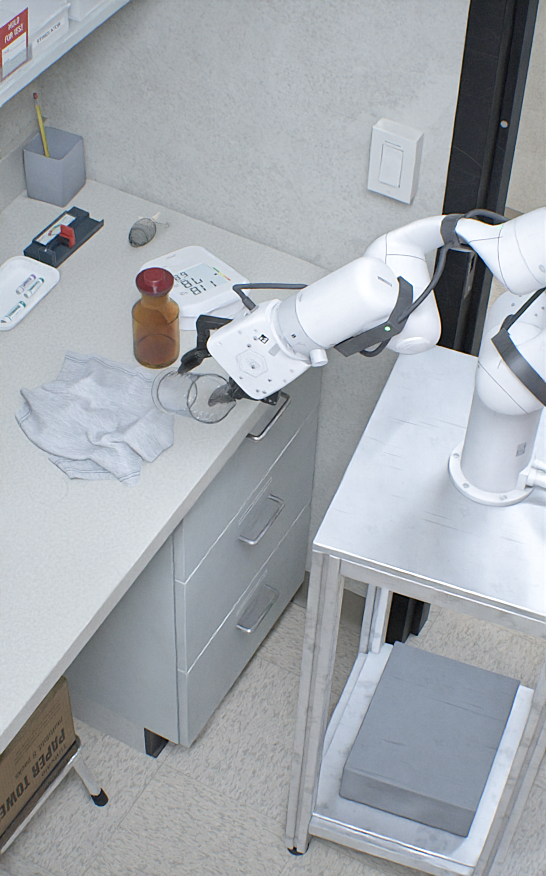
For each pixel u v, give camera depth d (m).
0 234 2.386
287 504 2.623
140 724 2.698
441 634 2.978
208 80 2.220
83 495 2.025
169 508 2.015
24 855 2.618
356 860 2.634
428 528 1.978
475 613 1.940
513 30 1.932
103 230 2.397
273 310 1.732
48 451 2.063
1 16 1.884
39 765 2.424
